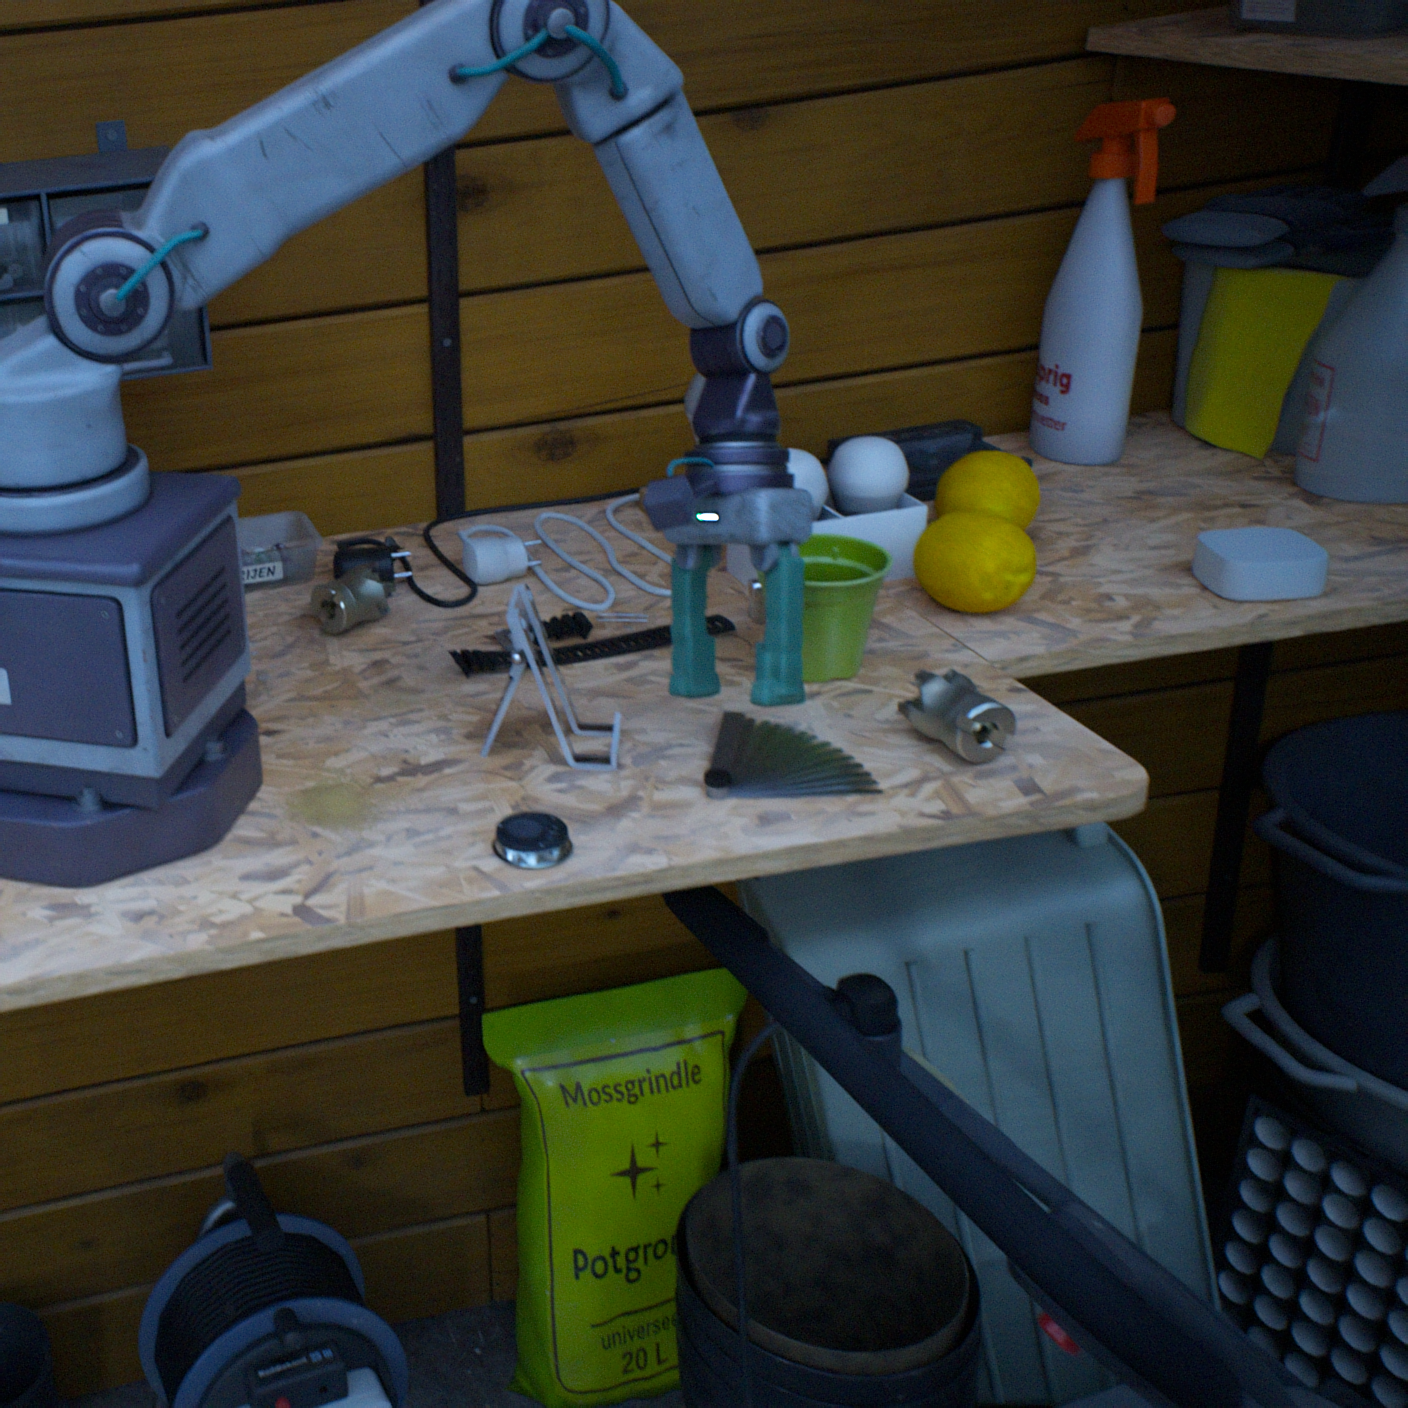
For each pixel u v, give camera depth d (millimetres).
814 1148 1877
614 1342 1887
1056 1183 1470
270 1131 1907
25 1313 1862
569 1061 1795
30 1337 1863
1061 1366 1849
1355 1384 1827
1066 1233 948
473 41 1042
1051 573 1442
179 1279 1800
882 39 1589
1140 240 1709
